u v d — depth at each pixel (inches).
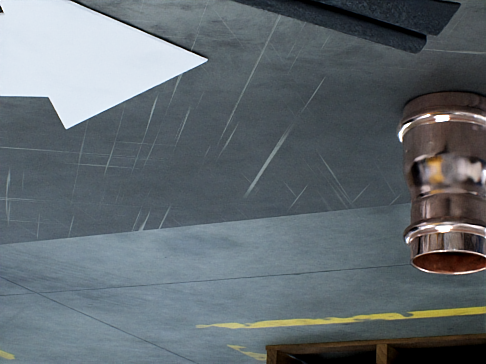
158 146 20.10
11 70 17.37
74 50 16.62
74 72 17.32
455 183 16.87
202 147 20.02
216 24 15.78
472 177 16.91
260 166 20.70
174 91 17.92
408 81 17.07
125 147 20.23
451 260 17.68
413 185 17.30
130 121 19.13
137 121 19.11
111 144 20.14
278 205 22.60
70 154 20.71
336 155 19.99
